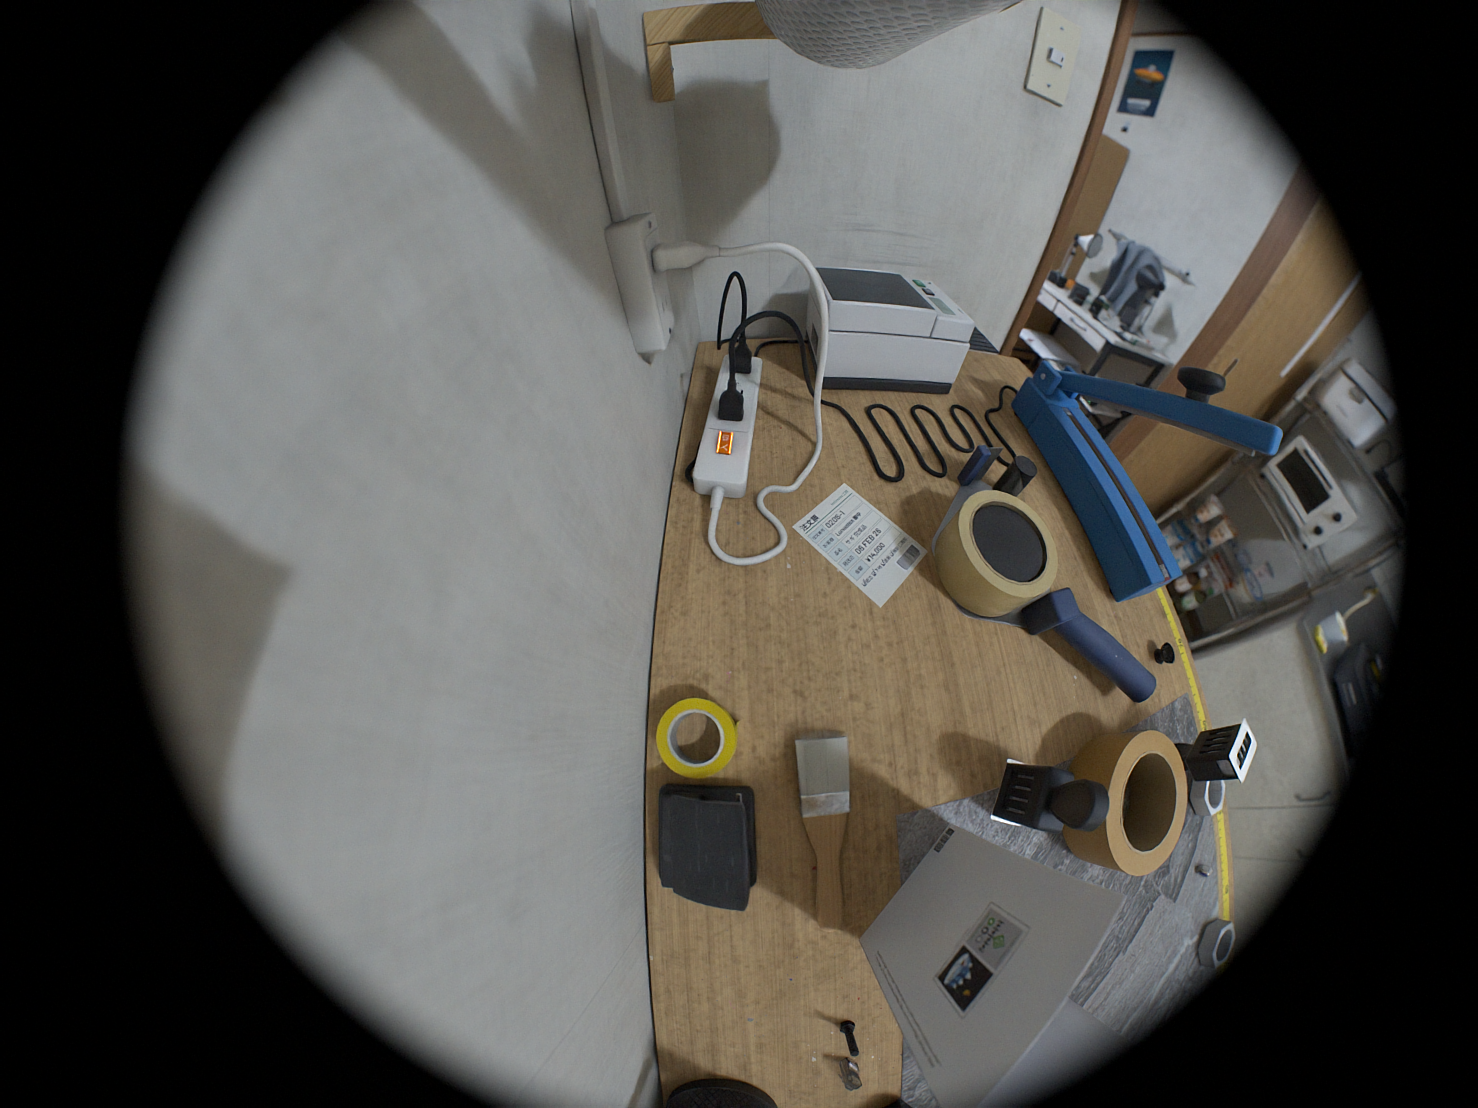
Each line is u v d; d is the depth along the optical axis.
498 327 0.088
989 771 0.180
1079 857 0.122
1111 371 1.330
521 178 0.077
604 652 0.168
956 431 0.373
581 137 0.104
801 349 0.305
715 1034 0.076
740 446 0.317
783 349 0.470
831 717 0.213
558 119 0.083
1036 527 0.235
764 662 0.236
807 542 0.292
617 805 0.147
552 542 0.129
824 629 0.249
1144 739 0.132
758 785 0.188
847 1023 0.079
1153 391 0.194
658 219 0.253
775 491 0.318
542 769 0.096
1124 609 0.236
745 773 0.193
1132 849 0.091
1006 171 0.276
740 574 0.276
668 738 0.191
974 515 0.264
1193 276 0.659
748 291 0.471
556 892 0.076
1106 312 1.138
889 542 0.290
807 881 0.149
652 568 0.267
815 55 0.127
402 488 0.057
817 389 0.296
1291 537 0.412
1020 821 0.133
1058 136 0.209
